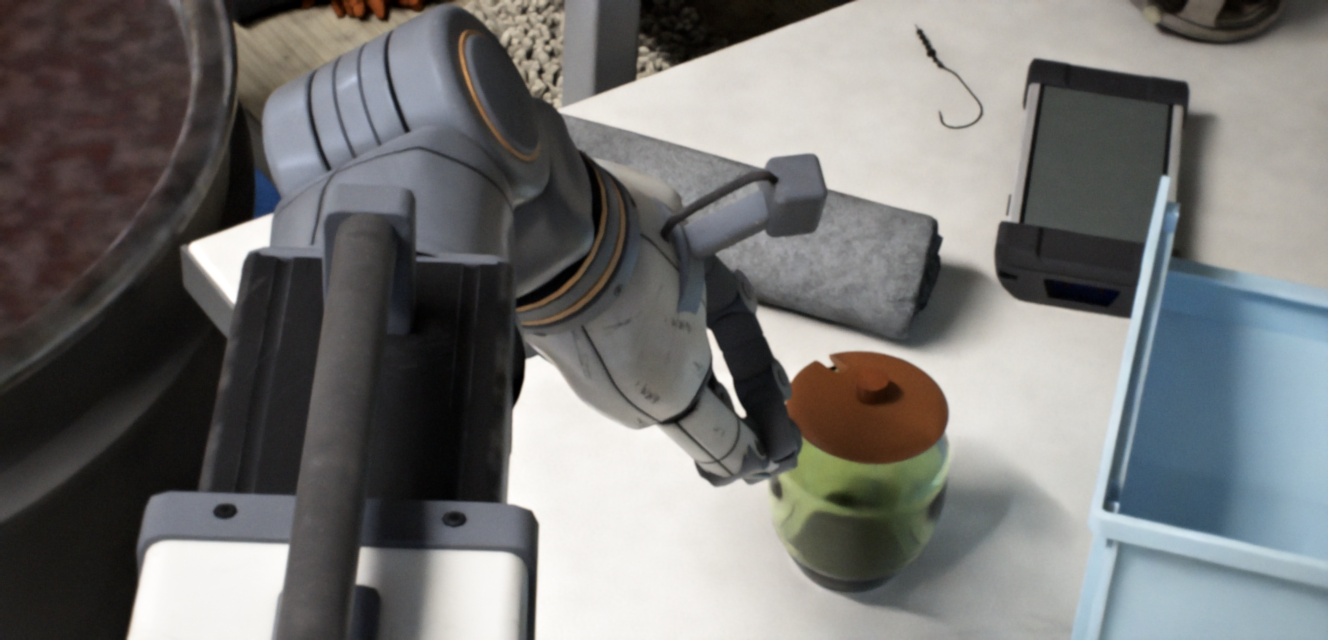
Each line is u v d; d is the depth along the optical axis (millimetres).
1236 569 978
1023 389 1206
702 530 1130
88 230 1314
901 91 1370
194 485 1425
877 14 1421
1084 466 1171
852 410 1059
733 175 1223
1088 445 1181
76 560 1328
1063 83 1334
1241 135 1358
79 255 1300
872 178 1315
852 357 1085
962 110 1361
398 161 733
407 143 740
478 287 687
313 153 774
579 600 1096
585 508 1136
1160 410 1179
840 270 1198
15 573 1292
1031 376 1213
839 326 1232
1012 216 1256
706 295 957
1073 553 1131
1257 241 1295
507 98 784
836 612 1099
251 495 606
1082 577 1121
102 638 1378
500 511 607
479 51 782
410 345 667
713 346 1217
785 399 971
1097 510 971
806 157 878
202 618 578
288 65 1910
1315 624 985
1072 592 1115
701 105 1352
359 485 575
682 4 1925
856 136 1340
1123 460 1004
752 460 944
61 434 1265
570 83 1446
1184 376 1185
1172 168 1290
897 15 1421
